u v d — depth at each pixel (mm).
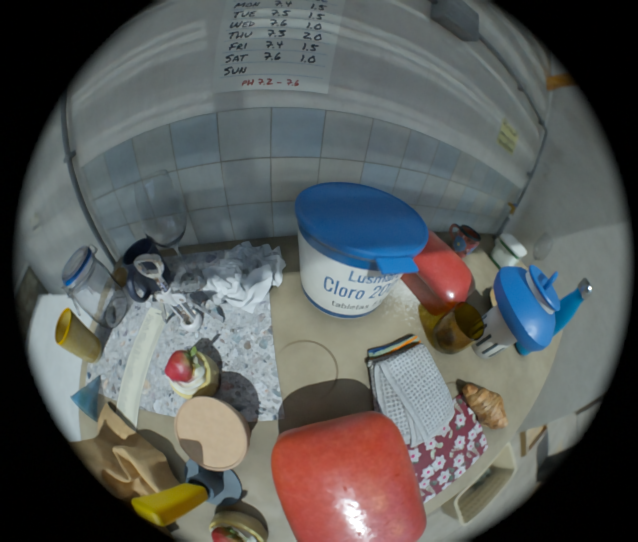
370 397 226
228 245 417
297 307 326
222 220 381
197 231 379
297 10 100
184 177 282
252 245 426
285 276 373
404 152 357
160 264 165
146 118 165
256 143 285
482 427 161
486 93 224
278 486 85
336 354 273
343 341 290
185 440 103
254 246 424
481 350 263
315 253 232
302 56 183
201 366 187
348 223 227
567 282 315
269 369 241
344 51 184
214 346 249
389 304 352
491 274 469
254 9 80
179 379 159
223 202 352
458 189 465
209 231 390
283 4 83
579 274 242
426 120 306
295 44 161
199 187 309
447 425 180
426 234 234
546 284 143
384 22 125
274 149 303
